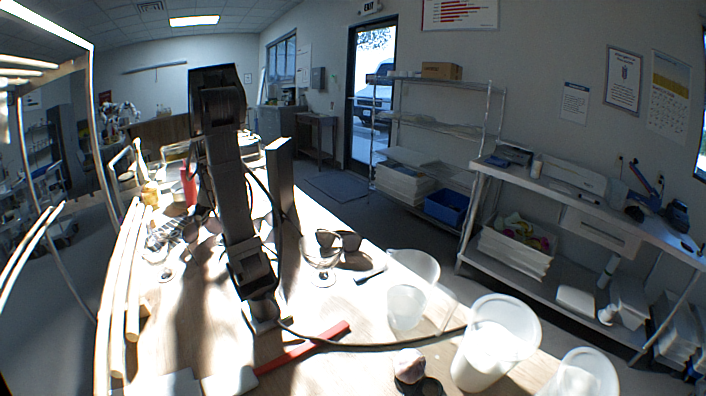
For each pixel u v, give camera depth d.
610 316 0.756
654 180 0.797
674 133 0.585
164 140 2.143
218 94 0.274
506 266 1.421
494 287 1.498
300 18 3.775
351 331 0.392
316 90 3.812
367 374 0.312
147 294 0.349
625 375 0.509
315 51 3.603
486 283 1.543
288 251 0.594
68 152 1.946
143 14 2.085
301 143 4.253
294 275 0.516
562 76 1.256
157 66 3.868
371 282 0.517
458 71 1.745
